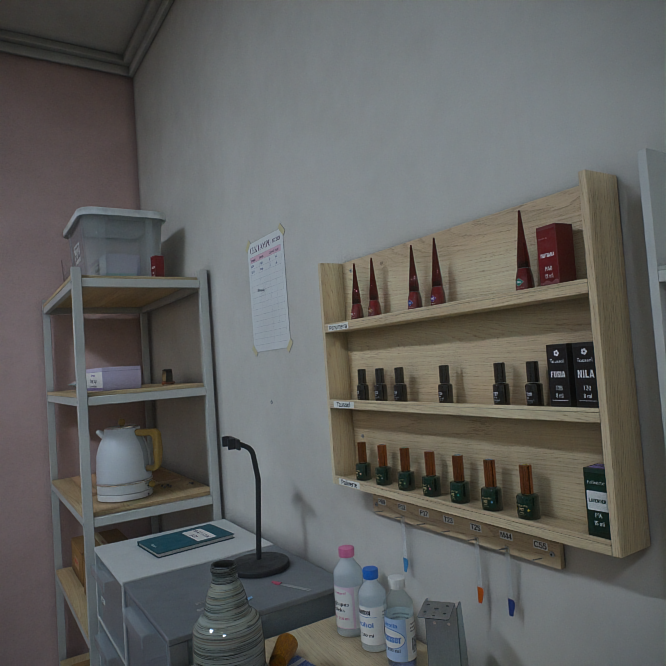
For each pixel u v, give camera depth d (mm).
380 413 1097
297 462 1405
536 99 791
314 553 1350
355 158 1155
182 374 2128
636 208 679
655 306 602
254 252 1566
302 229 1344
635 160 678
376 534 1140
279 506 1495
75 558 2128
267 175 1487
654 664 680
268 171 1481
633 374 684
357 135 1147
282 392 1458
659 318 599
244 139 1598
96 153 2465
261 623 919
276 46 1421
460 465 886
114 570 1375
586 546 679
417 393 1005
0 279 2239
